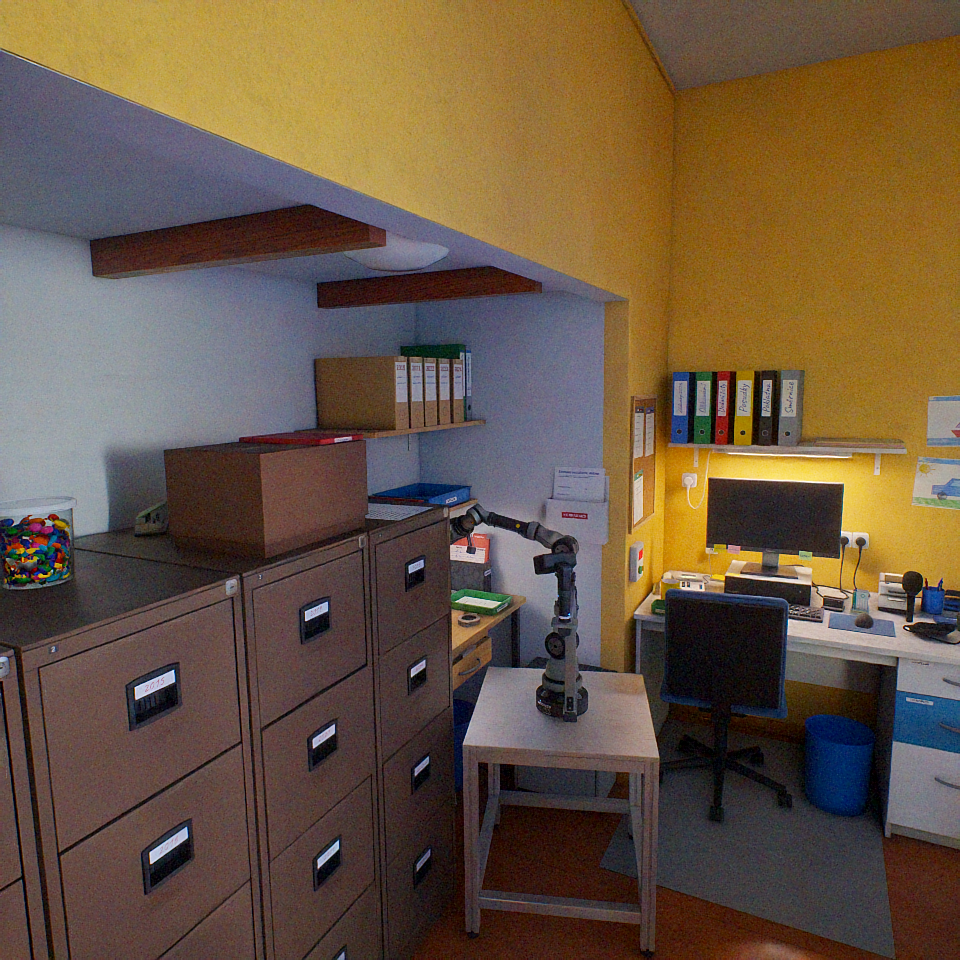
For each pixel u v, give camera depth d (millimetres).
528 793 2579
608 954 2020
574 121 1985
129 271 1654
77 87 711
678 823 2611
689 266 3205
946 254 2761
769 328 3086
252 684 1389
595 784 2672
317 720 1574
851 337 2947
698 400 2987
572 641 1956
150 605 1167
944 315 2790
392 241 1484
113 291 1768
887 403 2919
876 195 2841
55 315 1639
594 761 1947
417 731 1988
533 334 2823
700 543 3346
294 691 1505
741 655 2501
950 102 2693
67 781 1052
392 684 1856
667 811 2684
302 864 1557
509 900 2047
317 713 1573
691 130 3126
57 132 986
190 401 1999
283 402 2342
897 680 2420
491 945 2057
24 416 1587
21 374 1577
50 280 1624
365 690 1738
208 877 1310
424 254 1543
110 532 1748
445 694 2129
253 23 894
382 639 1799
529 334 2831
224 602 1314
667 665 2614
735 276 3122
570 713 1990
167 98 786
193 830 1272
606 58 2221
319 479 1599
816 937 2072
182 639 1231
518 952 2031
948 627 2462
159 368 1901
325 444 1627
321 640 1579
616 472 2740
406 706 1927
